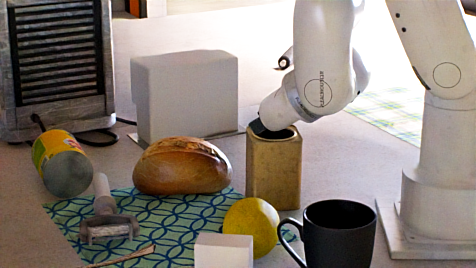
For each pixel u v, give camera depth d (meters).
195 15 2.560
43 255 1.189
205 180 1.339
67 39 1.568
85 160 1.354
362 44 2.240
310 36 1.138
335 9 1.124
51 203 1.344
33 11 1.522
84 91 1.610
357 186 1.401
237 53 2.162
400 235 1.211
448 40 1.034
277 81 1.940
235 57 1.588
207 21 2.487
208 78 1.573
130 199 1.356
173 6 7.092
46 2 1.521
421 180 1.194
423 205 1.190
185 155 1.333
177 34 2.346
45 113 1.578
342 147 1.562
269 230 1.146
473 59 1.044
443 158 1.179
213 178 1.346
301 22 1.140
